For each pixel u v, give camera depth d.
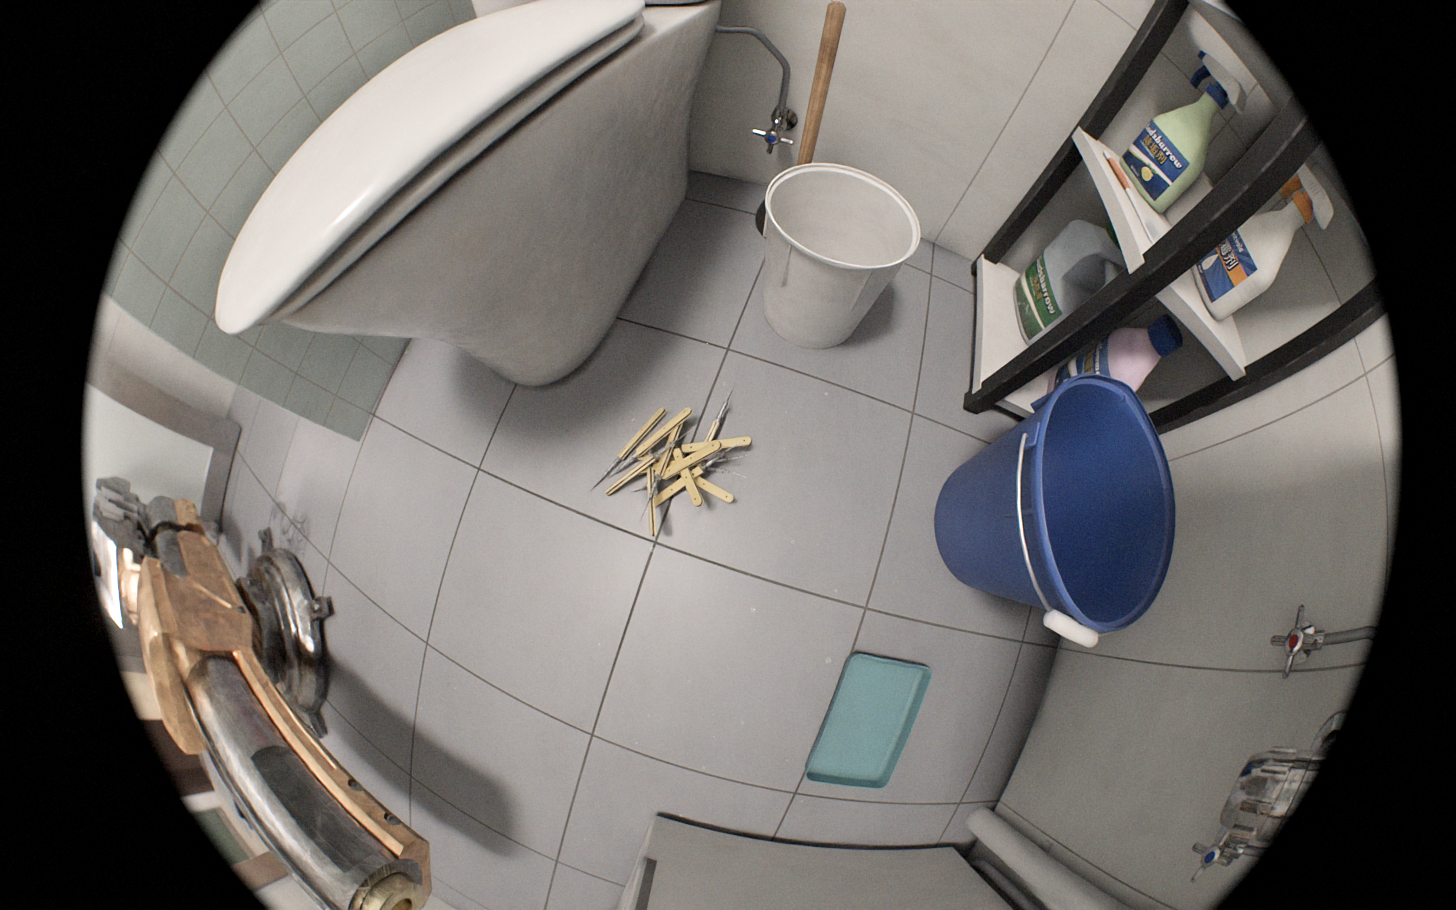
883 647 0.498
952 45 0.303
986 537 0.392
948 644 0.501
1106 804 0.228
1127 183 0.251
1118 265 0.369
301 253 0.106
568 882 0.357
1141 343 0.344
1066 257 0.438
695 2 0.268
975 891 0.254
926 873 0.319
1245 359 0.221
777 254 0.443
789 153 0.604
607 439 0.552
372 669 0.428
